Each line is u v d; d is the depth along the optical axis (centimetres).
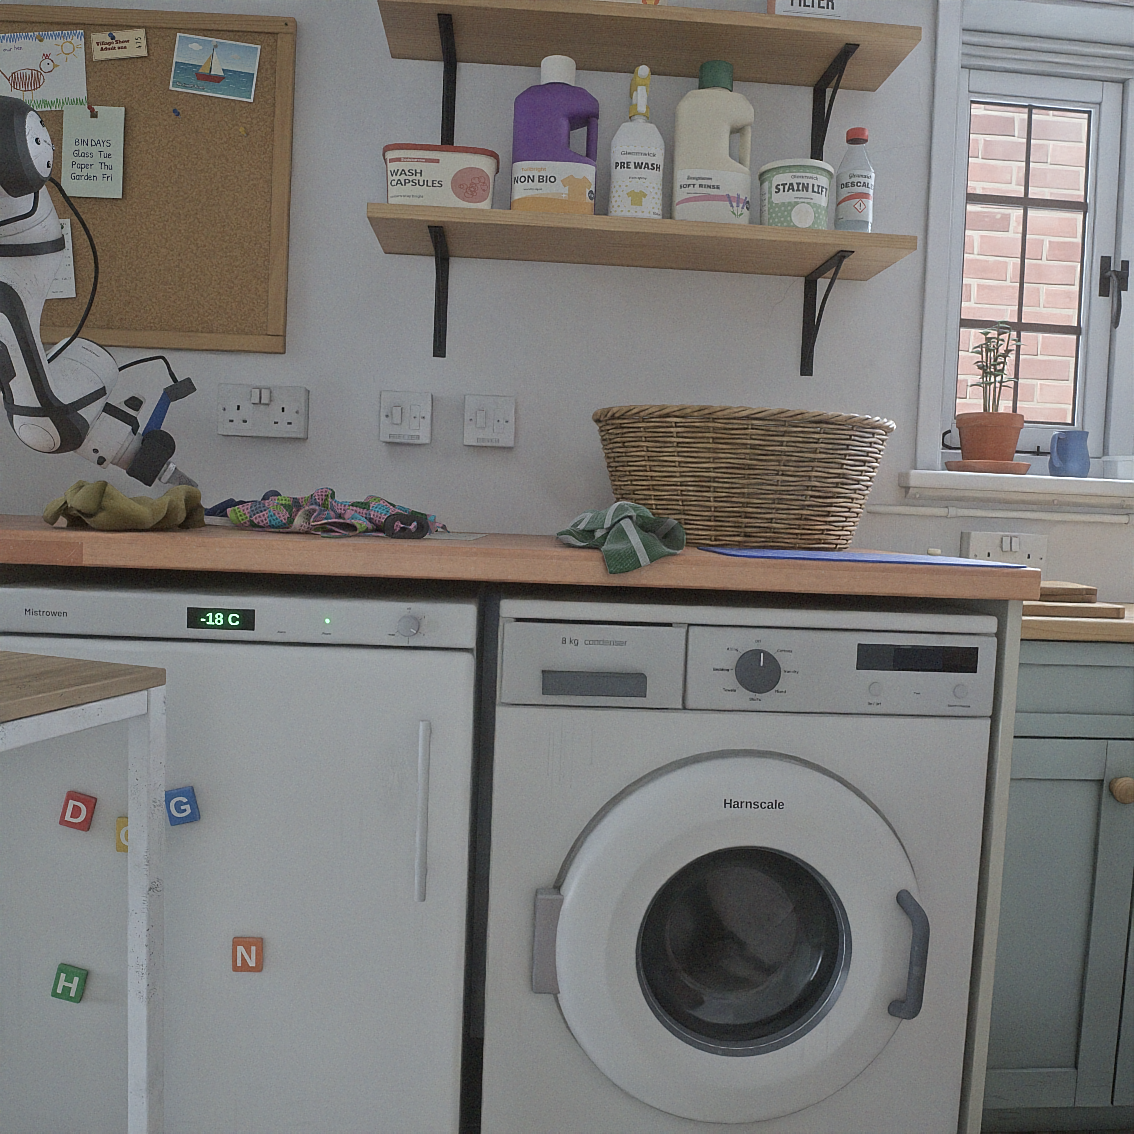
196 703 110.3
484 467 172.6
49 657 96.6
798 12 158.1
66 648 109.1
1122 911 146.8
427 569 111.6
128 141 164.3
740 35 154.1
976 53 187.2
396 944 113.2
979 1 173.9
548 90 153.9
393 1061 114.0
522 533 173.7
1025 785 145.5
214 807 111.1
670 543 117.5
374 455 171.4
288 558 110.7
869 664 118.3
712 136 155.5
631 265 170.7
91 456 146.2
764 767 115.5
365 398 170.7
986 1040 122.1
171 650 109.9
